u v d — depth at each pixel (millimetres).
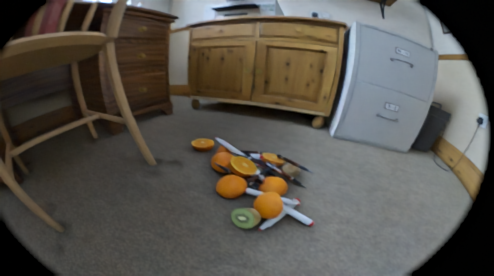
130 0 620
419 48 259
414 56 301
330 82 622
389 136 549
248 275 145
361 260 130
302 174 424
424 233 114
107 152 476
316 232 230
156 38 589
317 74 631
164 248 189
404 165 431
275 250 198
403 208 231
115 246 165
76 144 503
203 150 514
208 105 1152
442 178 286
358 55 442
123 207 268
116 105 576
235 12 616
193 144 518
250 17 552
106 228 200
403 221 189
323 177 407
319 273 129
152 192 330
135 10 370
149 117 858
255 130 725
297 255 181
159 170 416
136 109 688
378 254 128
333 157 513
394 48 338
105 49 232
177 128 713
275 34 585
